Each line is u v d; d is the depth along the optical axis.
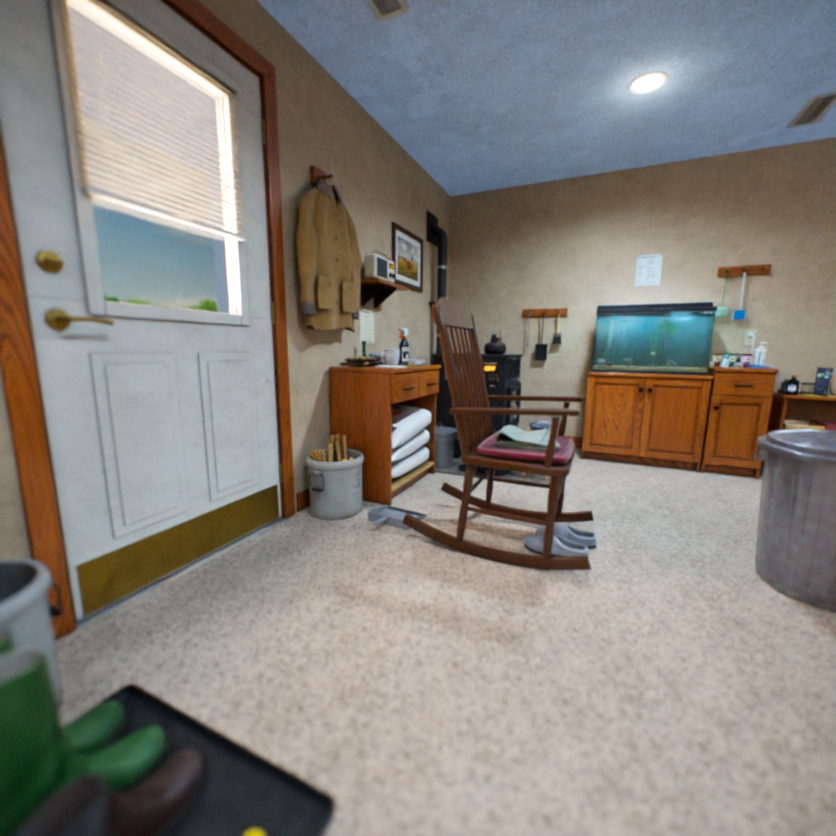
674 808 0.784
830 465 1.300
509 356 3.004
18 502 1.114
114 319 1.299
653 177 3.147
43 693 0.675
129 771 0.799
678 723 0.964
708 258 3.081
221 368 1.669
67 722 0.949
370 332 2.709
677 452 2.999
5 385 1.060
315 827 0.742
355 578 1.555
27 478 1.115
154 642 1.208
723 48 1.926
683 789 0.819
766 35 1.844
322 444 2.336
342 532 1.942
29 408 1.107
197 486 1.621
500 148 2.906
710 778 0.840
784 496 1.452
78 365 1.219
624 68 2.070
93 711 0.913
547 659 1.159
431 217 3.433
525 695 1.037
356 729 0.939
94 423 1.271
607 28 1.814
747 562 1.707
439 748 0.897
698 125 2.582
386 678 1.086
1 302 1.039
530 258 3.611
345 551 1.761
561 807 0.784
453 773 0.844
